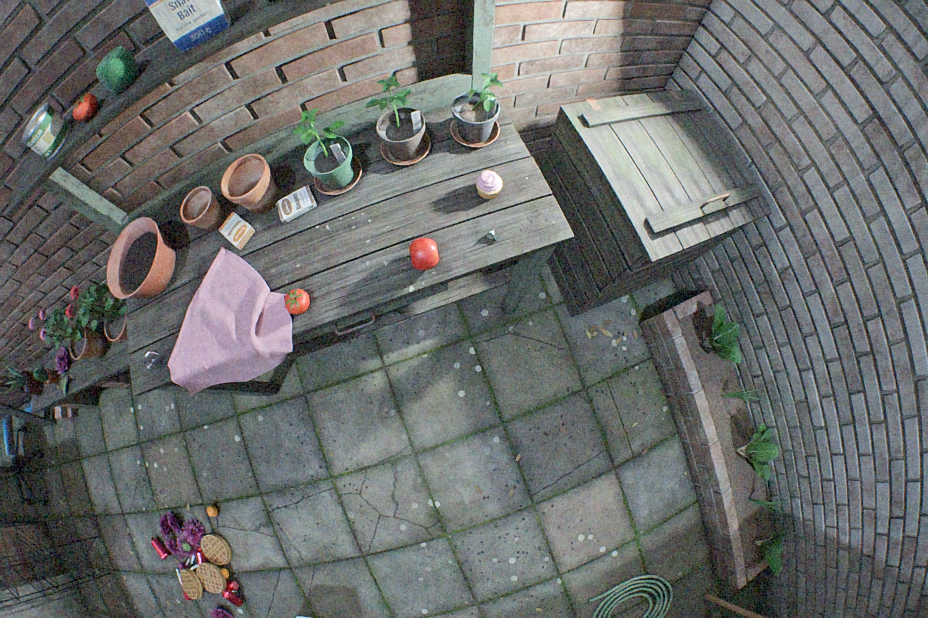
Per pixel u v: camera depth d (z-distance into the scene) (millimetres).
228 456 1432
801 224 793
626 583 1233
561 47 885
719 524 1165
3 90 228
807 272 818
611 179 894
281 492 1395
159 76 393
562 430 1460
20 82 256
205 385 840
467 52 788
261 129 816
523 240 805
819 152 630
